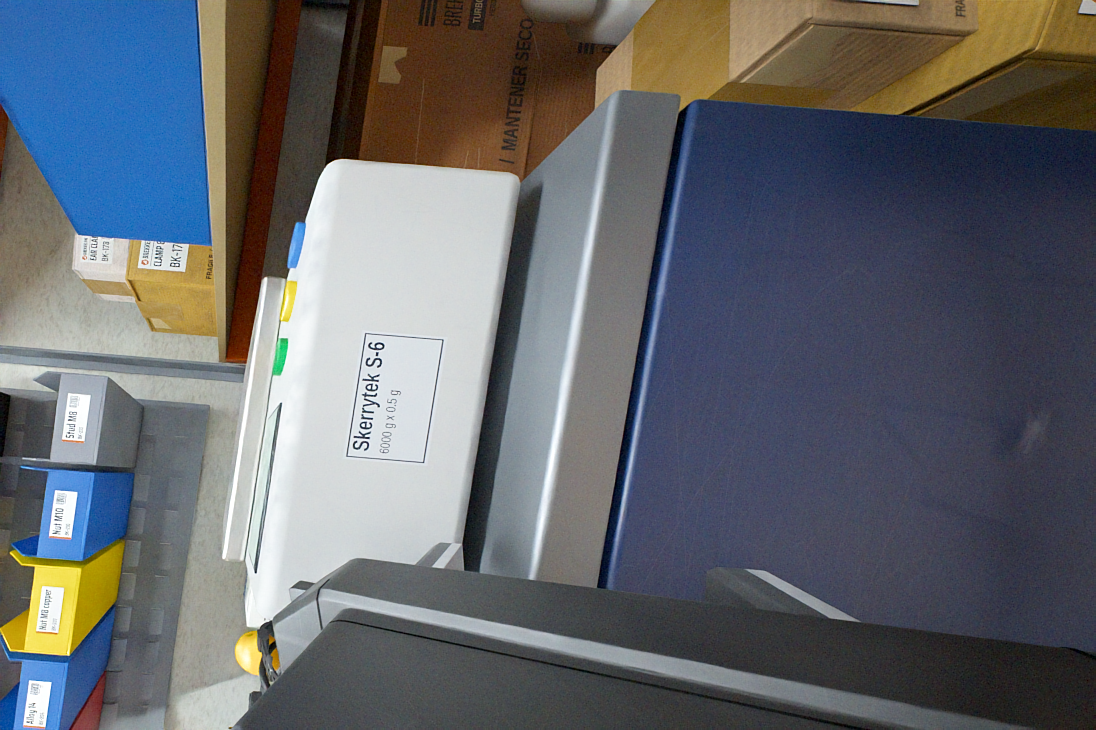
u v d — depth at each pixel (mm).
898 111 185
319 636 66
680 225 126
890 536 128
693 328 126
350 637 63
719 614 55
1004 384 126
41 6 166
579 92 373
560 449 128
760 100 199
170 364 599
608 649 51
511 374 153
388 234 146
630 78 247
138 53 182
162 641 627
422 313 146
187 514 622
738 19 192
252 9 244
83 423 421
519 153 366
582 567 128
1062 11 153
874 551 128
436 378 146
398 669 54
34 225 629
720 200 125
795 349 126
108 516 501
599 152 127
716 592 92
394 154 366
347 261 146
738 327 126
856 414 127
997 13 163
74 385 421
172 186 262
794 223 125
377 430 147
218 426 636
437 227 146
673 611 57
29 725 430
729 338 126
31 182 628
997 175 125
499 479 151
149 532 623
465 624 61
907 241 125
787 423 127
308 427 148
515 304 157
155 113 211
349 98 457
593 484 128
